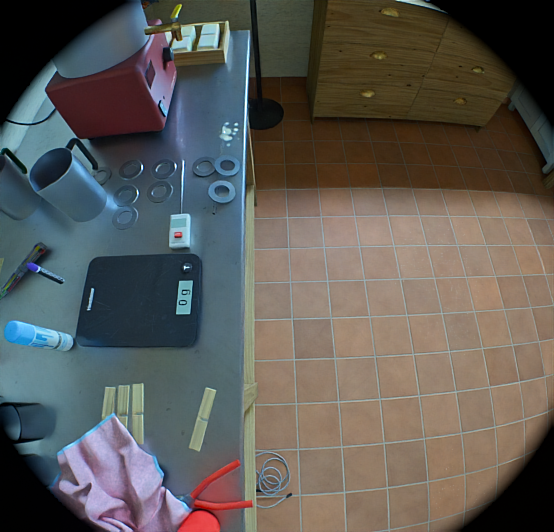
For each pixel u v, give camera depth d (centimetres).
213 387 43.5
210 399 42.5
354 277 145.5
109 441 39.8
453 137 182.6
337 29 123.0
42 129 64.7
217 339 46.1
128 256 49.4
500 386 125.3
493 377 127.0
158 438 40.7
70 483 35.8
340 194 163.8
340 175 168.7
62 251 51.8
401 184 166.8
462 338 134.1
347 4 110.5
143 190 56.7
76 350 45.2
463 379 127.1
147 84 50.3
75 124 55.8
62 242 52.5
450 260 149.1
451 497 108.2
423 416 121.6
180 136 62.0
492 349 131.9
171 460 39.6
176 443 40.5
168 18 146.1
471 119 172.5
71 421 41.0
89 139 62.0
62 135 63.4
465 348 132.3
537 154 181.3
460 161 174.7
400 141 179.6
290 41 166.6
